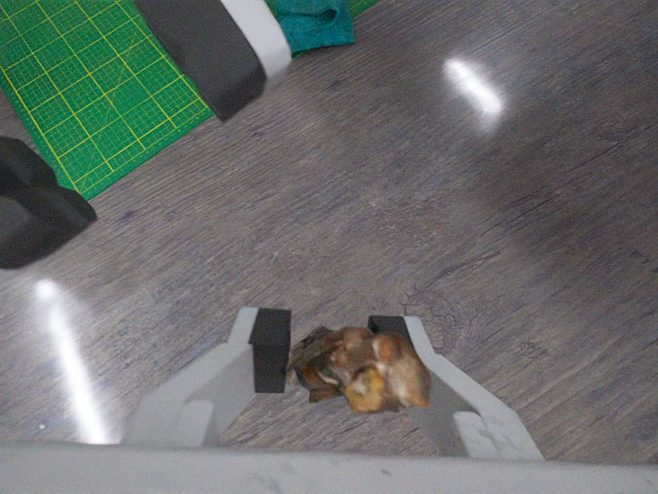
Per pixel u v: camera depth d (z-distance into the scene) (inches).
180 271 14.36
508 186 14.42
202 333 13.51
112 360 13.46
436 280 13.46
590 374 12.07
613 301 12.74
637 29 16.32
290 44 17.17
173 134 16.37
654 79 15.44
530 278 13.22
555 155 14.68
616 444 11.39
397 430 11.99
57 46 18.69
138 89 17.36
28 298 14.50
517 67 16.18
